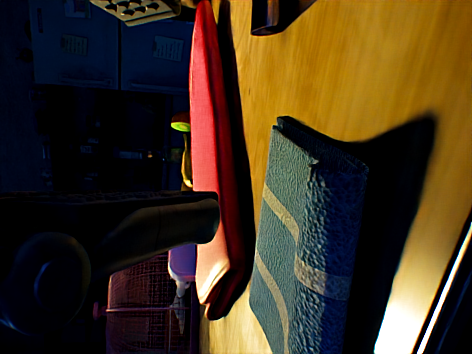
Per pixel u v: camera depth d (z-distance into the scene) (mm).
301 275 165
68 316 59
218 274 347
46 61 1756
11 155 2542
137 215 73
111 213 68
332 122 186
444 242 111
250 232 335
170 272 487
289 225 222
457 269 107
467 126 105
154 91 1880
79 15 1697
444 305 112
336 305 151
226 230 344
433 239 116
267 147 294
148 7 104
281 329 218
